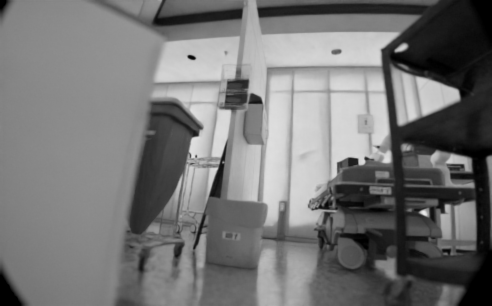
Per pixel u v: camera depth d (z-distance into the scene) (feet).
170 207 13.551
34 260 1.251
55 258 1.333
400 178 2.613
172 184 4.766
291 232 10.679
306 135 11.925
